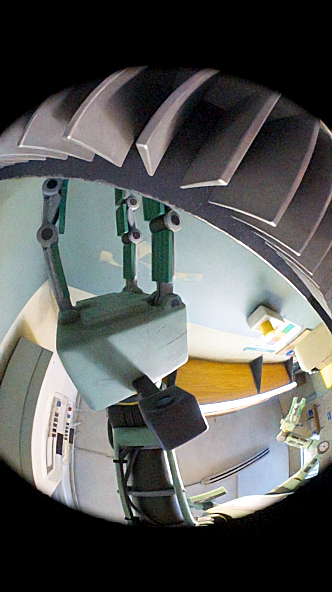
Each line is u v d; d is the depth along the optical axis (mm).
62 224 65
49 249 63
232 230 67
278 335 544
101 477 452
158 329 89
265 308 388
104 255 286
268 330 356
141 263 304
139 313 85
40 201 159
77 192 191
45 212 58
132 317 81
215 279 336
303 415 1267
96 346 63
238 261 304
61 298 75
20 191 95
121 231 124
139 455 75
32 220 165
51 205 57
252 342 557
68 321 76
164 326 91
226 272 323
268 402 1973
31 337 265
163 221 86
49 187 50
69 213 216
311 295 110
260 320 376
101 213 227
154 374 92
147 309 90
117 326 72
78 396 959
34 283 248
